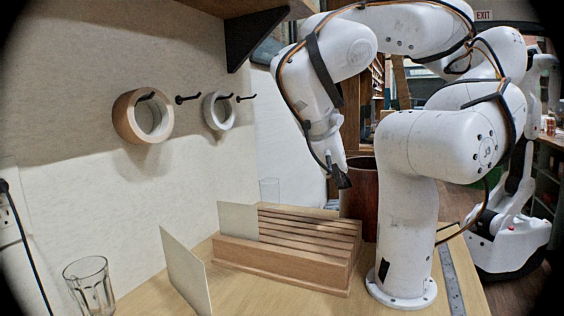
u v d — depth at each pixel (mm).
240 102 798
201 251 616
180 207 592
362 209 603
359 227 564
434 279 460
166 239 458
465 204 2881
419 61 527
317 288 458
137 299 452
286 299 446
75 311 373
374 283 454
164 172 547
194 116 622
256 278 508
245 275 519
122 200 459
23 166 312
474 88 357
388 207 400
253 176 886
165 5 522
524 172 1581
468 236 1728
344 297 438
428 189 383
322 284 458
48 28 326
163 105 481
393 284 411
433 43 414
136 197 487
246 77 824
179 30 564
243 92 811
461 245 559
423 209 372
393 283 411
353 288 461
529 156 1563
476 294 404
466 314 364
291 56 352
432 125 321
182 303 443
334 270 442
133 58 466
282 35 1115
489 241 1569
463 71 496
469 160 285
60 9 338
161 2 512
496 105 300
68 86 365
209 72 664
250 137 859
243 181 830
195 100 623
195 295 404
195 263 373
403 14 397
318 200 1748
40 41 319
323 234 542
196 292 397
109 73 425
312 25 389
